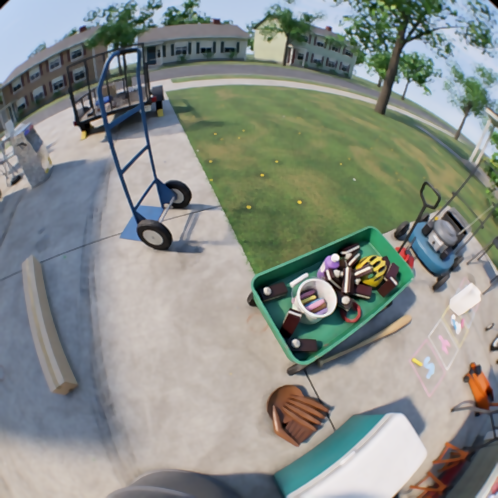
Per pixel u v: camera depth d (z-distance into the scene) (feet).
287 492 1.387
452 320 3.711
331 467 1.512
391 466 1.242
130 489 1.121
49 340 2.487
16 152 4.249
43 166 5.724
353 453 1.535
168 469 1.940
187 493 1.281
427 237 4.722
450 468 1.233
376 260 3.200
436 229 4.289
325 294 2.920
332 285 3.021
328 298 2.868
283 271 3.172
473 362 2.824
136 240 4.513
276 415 2.579
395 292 3.060
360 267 3.028
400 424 1.594
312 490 1.227
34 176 5.589
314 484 1.326
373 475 1.215
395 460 1.285
